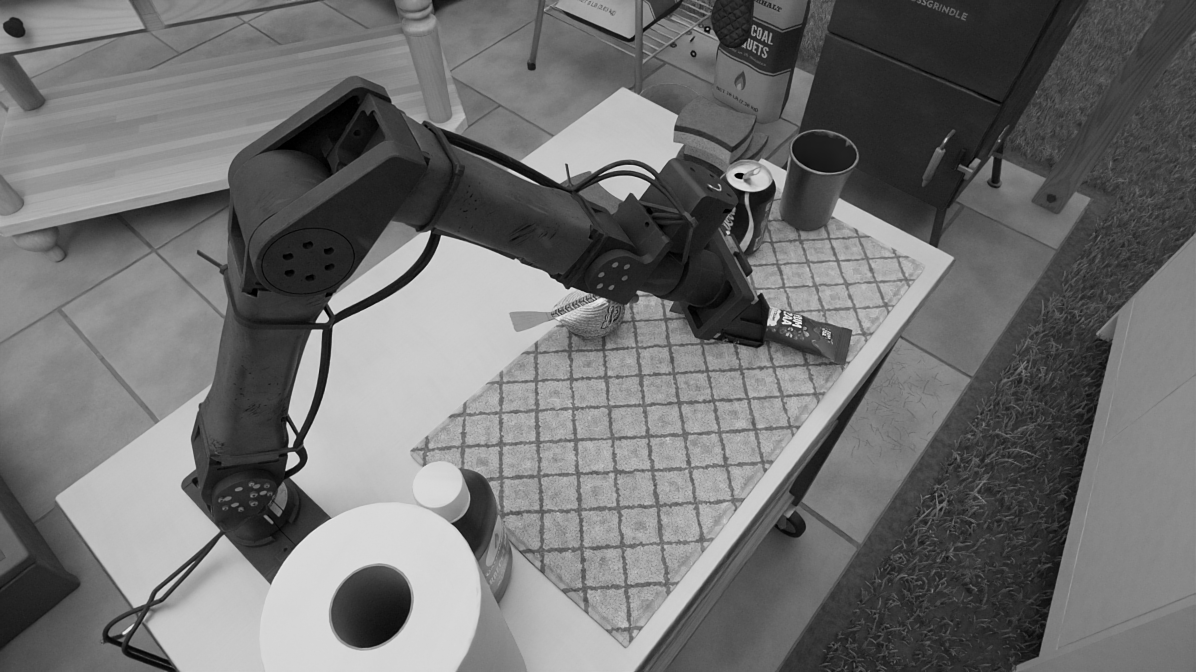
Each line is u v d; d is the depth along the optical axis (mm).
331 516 687
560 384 767
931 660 1418
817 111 1953
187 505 696
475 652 369
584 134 1017
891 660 1422
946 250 2075
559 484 699
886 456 1694
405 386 773
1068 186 2080
